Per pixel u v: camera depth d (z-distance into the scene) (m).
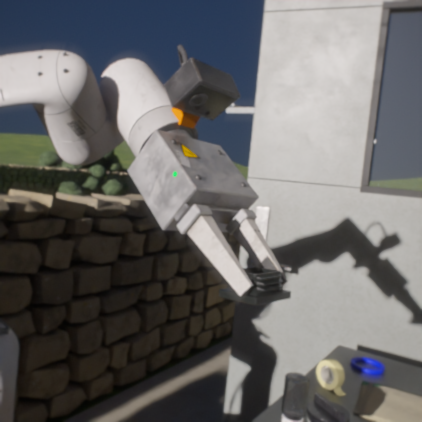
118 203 2.495
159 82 0.543
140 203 2.630
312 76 1.322
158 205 0.450
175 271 2.977
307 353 1.359
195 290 3.239
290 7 1.338
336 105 1.299
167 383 2.747
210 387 2.747
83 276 2.310
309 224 1.342
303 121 1.337
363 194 1.280
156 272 2.822
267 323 1.403
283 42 1.350
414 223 1.233
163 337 2.935
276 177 1.374
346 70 1.285
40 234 2.062
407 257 1.243
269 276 0.416
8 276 1.986
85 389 2.443
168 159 0.444
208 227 0.420
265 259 0.456
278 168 1.371
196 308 3.227
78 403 2.349
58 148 0.546
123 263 2.576
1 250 1.921
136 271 2.631
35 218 2.129
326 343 1.337
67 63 0.476
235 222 0.485
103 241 2.400
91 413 2.340
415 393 0.916
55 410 2.228
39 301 2.134
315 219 1.335
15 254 1.970
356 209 1.289
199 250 3.209
